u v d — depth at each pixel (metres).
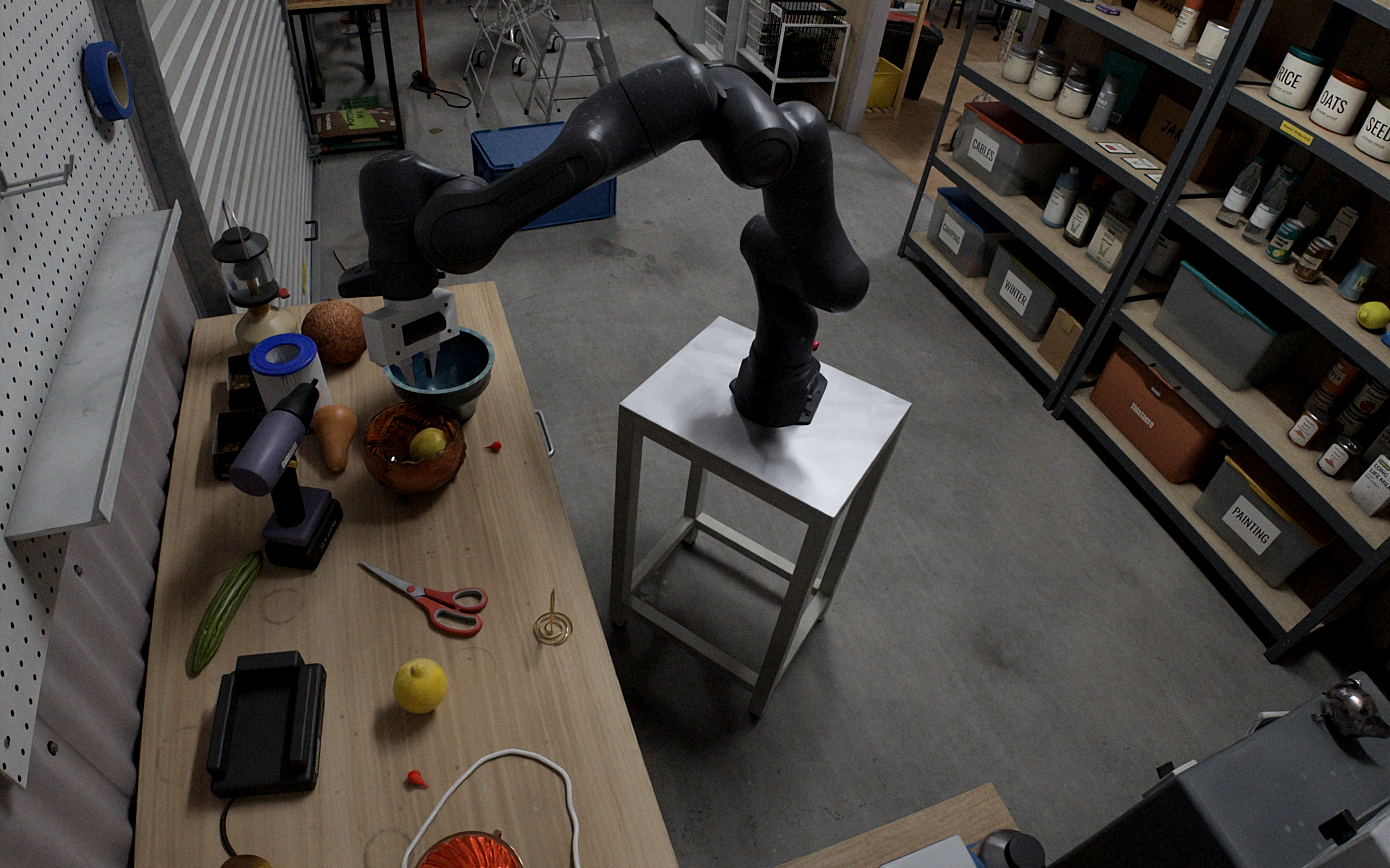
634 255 3.422
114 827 0.762
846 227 3.791
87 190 0.943
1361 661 2.117
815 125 1.053
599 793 0.892
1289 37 2.141
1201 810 1.027
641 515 2.355
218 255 1.212
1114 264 2.651
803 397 1.466
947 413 2.839
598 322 3.042
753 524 2.371
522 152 3.354
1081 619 2.222
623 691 1.939
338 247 3.262
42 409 0.749
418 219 0.900
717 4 5.139
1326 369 2.258
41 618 0.673
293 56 3.338
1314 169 2.170
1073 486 2.623
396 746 0.906
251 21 2.355
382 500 1.173
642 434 1.520
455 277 3.174
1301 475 1.995
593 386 2.764
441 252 0.903
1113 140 2.563
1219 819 1.014
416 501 1.178
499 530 1.154
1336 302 1.920
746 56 4.724
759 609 2.152
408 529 1.139
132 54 1.150
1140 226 2.363
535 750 0.921
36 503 0.664
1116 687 2.063
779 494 1.388
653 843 0.856
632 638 2.049
